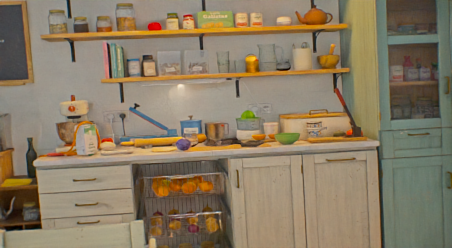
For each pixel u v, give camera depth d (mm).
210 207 3352
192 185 2847
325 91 3388
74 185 2673
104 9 3197
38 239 1204
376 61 2824
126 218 2715
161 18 3239
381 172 2863
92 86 3226
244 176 2775
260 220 2803
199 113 3311
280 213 2812
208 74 3060
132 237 1213
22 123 3198
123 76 3023
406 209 2909
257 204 2794
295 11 3326
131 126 3271
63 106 2849
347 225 2858
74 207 2682
